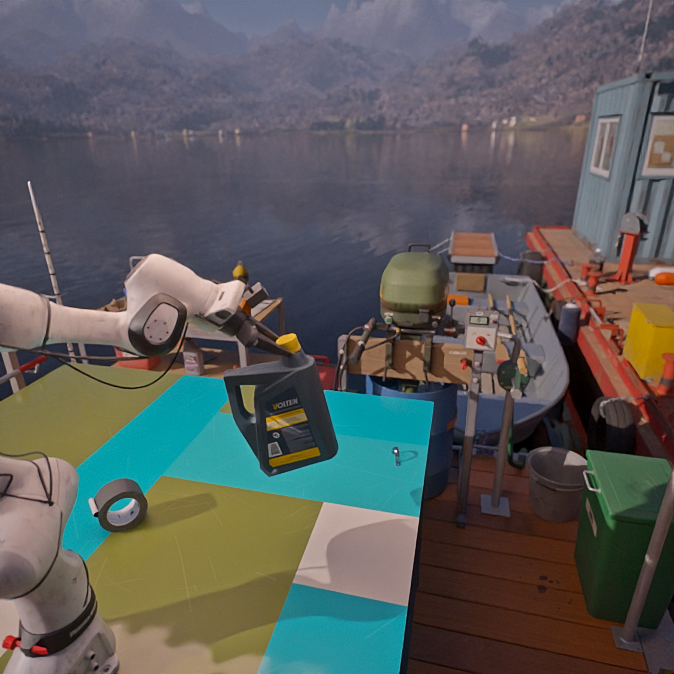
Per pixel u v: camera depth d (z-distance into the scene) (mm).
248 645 939
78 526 1234
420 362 2209
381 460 1461
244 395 1838
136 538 1194
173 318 852
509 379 2205
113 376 2002
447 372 2196
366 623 977
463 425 3294
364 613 998
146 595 1045
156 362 2871
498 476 2430
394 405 1752
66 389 1905
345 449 1514
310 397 1019
